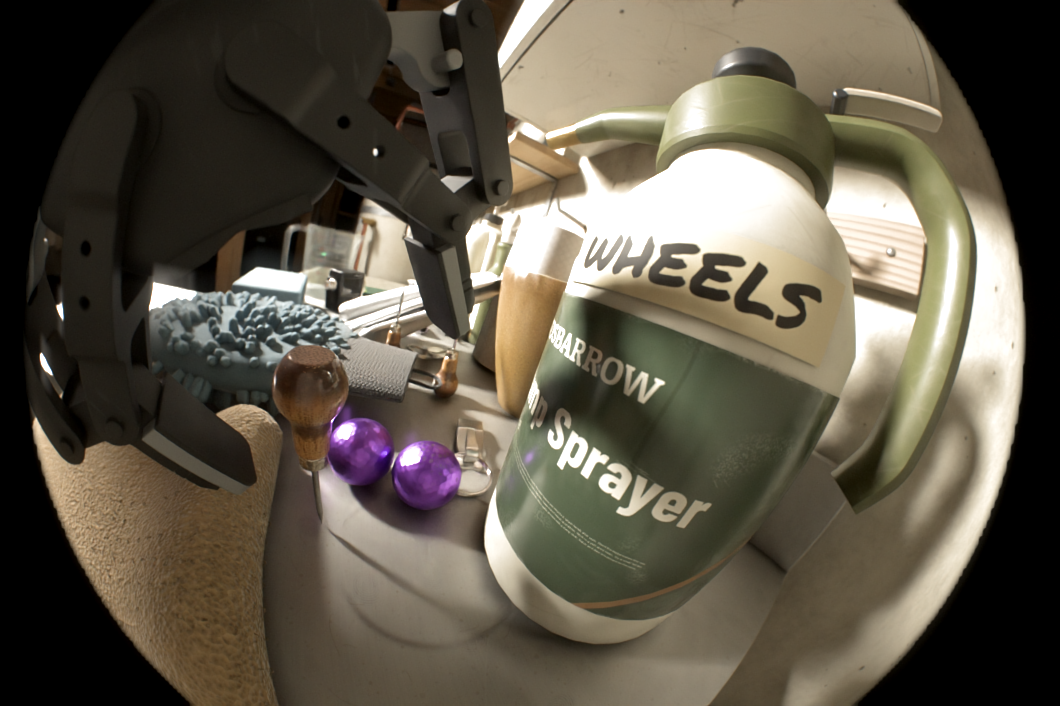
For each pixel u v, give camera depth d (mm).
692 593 70
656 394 65
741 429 54
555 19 193
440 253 74
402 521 127
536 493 91
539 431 97
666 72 222
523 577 90
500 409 298
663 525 62
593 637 76
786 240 51
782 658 87
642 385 67
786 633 101
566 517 79
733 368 54
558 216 552
